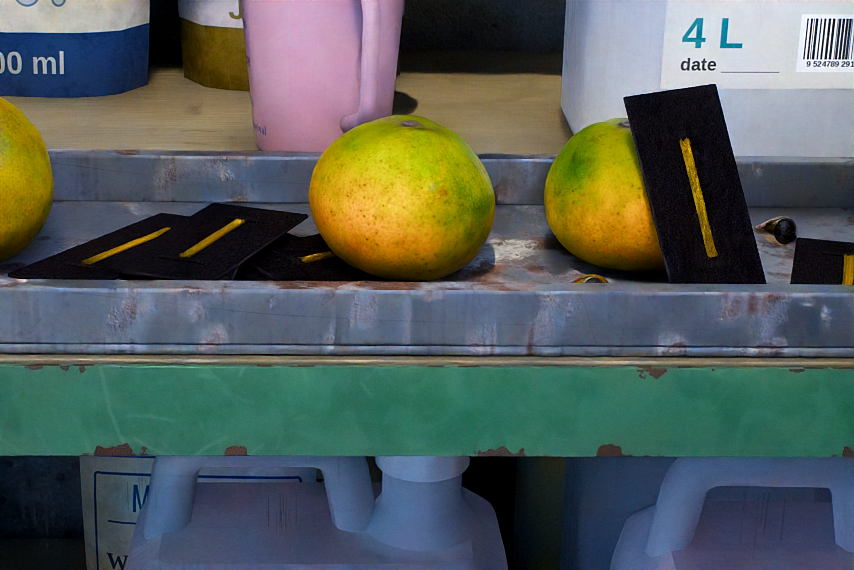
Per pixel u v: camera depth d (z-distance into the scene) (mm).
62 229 818
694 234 746
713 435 710
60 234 812
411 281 752
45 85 1046
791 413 708
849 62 903
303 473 1010
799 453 715
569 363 700
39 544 1294
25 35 1035
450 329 697
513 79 1114
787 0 888
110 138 972
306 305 691
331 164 746
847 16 894
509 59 1162
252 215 808
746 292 698
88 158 848
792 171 865
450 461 822
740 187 762
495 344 701
